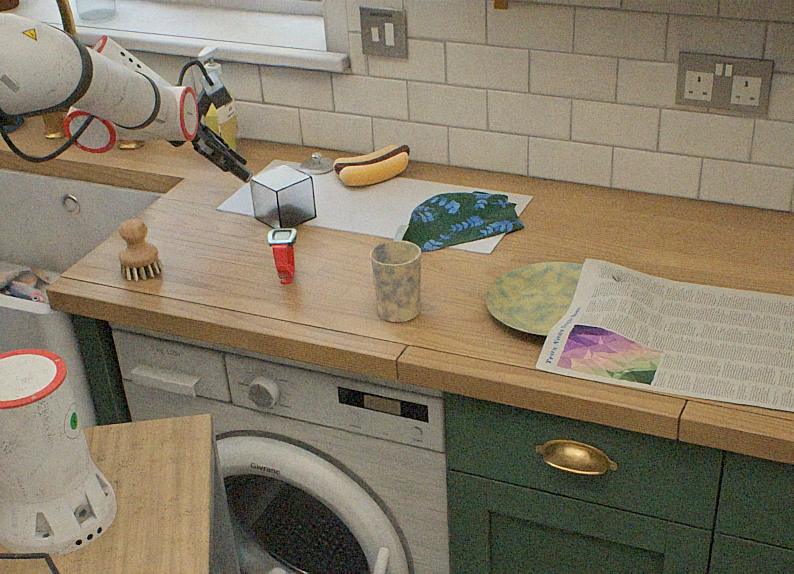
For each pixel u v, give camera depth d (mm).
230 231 2030
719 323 1711
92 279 1923
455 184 2124
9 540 1428
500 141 2111
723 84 1879
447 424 1742
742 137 1926
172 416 2020
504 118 2082
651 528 1695
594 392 1595
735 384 1589
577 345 1658
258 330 1769
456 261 1901
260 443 1931
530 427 1680
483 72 2049
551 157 2088
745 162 1950
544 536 1804
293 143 2299
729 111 1910
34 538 1416
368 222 2021
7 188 2410
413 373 1686
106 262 1967
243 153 2286
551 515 1761
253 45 2204
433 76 2094
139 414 2053
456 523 1854
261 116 2294
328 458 1932
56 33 1412
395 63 2110
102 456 1582
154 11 2401
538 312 1753
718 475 1593
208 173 2223
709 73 1877
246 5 2370
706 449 1576
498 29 1993
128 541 1443
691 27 1859
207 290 1873
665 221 1968
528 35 1977
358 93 2175
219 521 1720
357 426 1845
